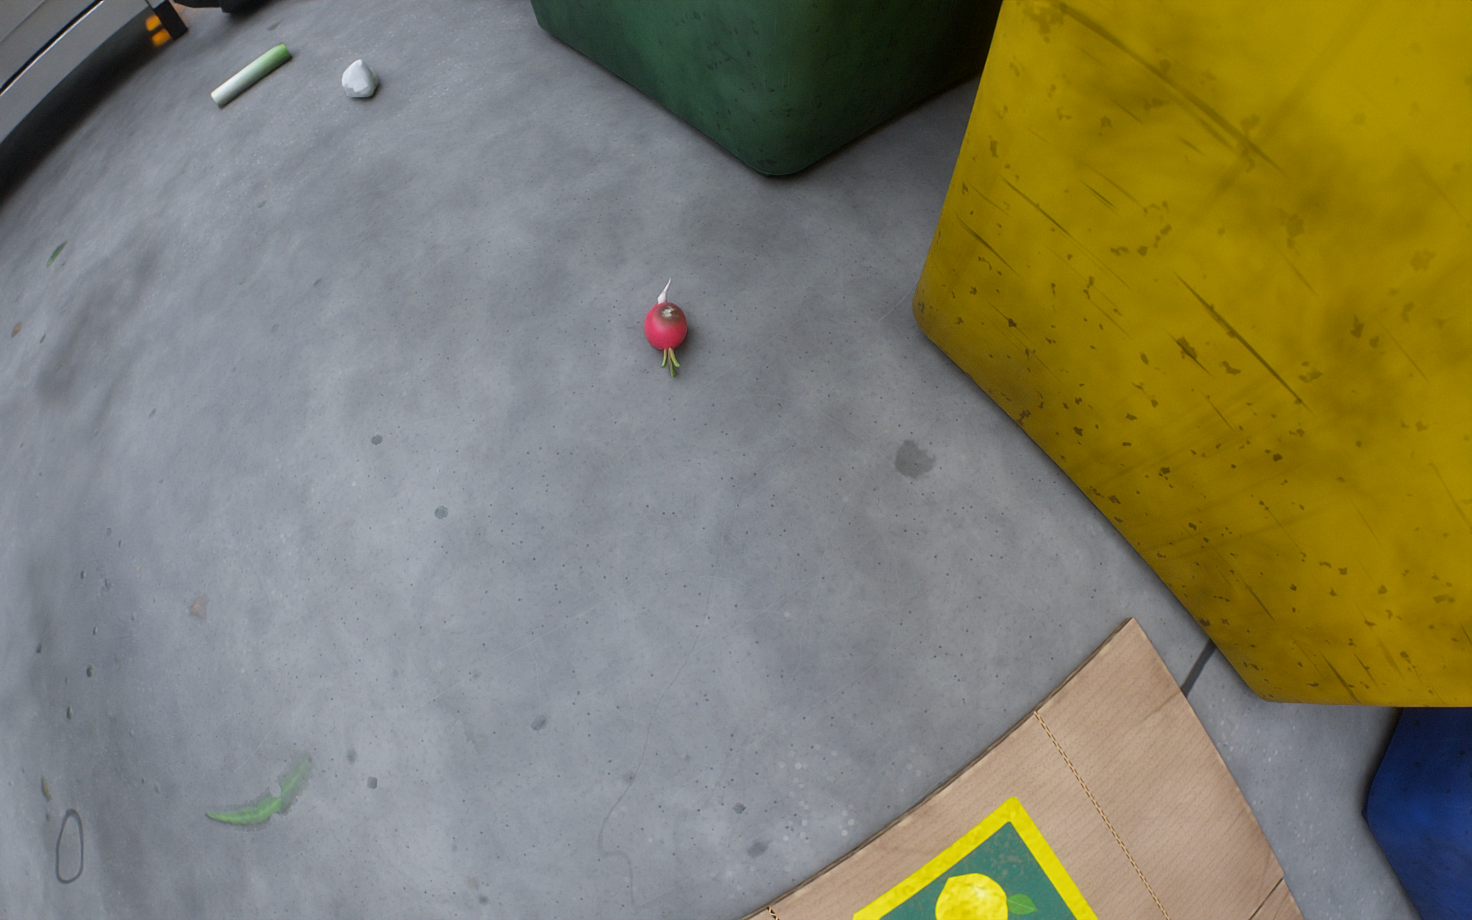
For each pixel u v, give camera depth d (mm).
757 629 328
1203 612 294
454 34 573
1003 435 372
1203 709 297
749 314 407
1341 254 128
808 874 274
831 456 367
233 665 308
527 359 395
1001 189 246
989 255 282
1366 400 143
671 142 477
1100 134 184
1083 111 183
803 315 407
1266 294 162
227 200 482
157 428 378
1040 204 233
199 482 359
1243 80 124
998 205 254
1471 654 127
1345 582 186
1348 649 197
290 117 532
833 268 423
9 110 466
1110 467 302
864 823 284
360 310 416
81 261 470
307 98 545
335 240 447
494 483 361
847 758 299
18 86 459
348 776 287
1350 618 190
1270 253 152
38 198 548
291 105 542
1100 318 245
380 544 345
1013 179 236
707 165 465
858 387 386
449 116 506
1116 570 336
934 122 492
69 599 315
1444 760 196
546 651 322
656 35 400
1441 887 169
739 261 425
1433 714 231
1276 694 263
